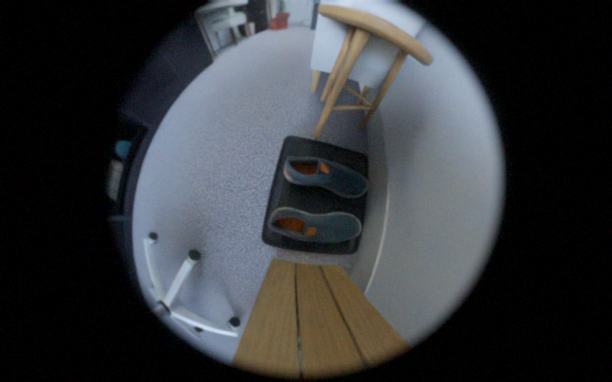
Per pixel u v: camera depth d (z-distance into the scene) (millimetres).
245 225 347
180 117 408
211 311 208
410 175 226
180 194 329
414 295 91
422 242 142
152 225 255
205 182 359
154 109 273
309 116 466
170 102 390
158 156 340
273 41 750
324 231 271
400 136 272
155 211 278
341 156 428
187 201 330
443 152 126
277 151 415
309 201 384
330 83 329
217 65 560
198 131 400
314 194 387
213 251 305
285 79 523
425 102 155
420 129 189
